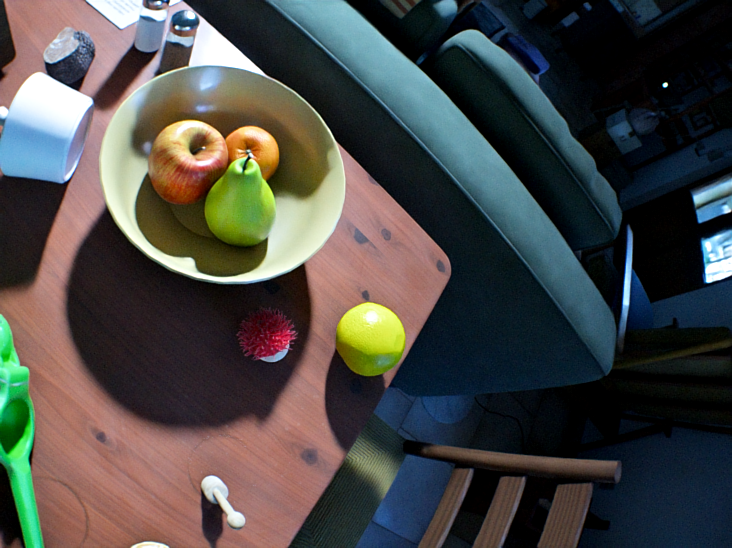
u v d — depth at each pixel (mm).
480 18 2680
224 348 341
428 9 531
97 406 262
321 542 598
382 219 487
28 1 275
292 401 363
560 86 3205
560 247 635
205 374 325
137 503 255
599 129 2734
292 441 351
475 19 2613
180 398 306
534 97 593
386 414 1264
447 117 553
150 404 289
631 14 5193
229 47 428
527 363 733
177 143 286
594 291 677
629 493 1293
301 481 343
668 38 3316
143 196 313
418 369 981
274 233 380
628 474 1367
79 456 240
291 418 357
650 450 1363
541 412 1711
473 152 561
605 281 1524
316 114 378
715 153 2145
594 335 642
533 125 599
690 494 1063
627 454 1447
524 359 728
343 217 455
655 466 1286
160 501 267
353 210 466
